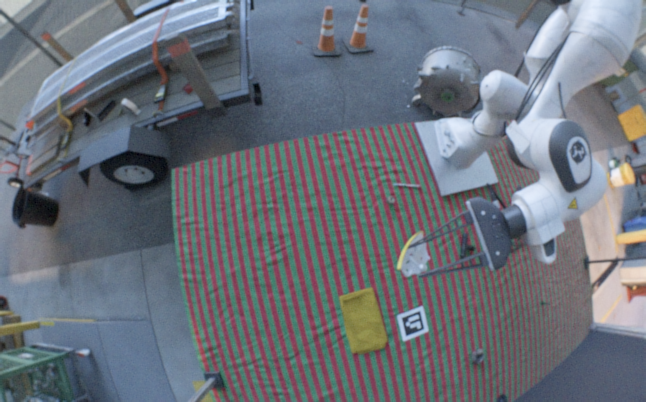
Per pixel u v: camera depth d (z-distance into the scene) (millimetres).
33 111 839
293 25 1963
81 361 995
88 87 1049
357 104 1741
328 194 727
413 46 1989
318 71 1806
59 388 671
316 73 1799
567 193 234
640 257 415
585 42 161
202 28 1051
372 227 711
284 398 565
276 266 666
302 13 2029
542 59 324
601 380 355
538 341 634
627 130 2271
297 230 695
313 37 1923
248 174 727
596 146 2007
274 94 1722
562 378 510
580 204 226
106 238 1355
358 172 751
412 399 580
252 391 563
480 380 598
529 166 310
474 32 2217
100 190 1440
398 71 1870
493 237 315
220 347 592
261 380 576
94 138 1051
